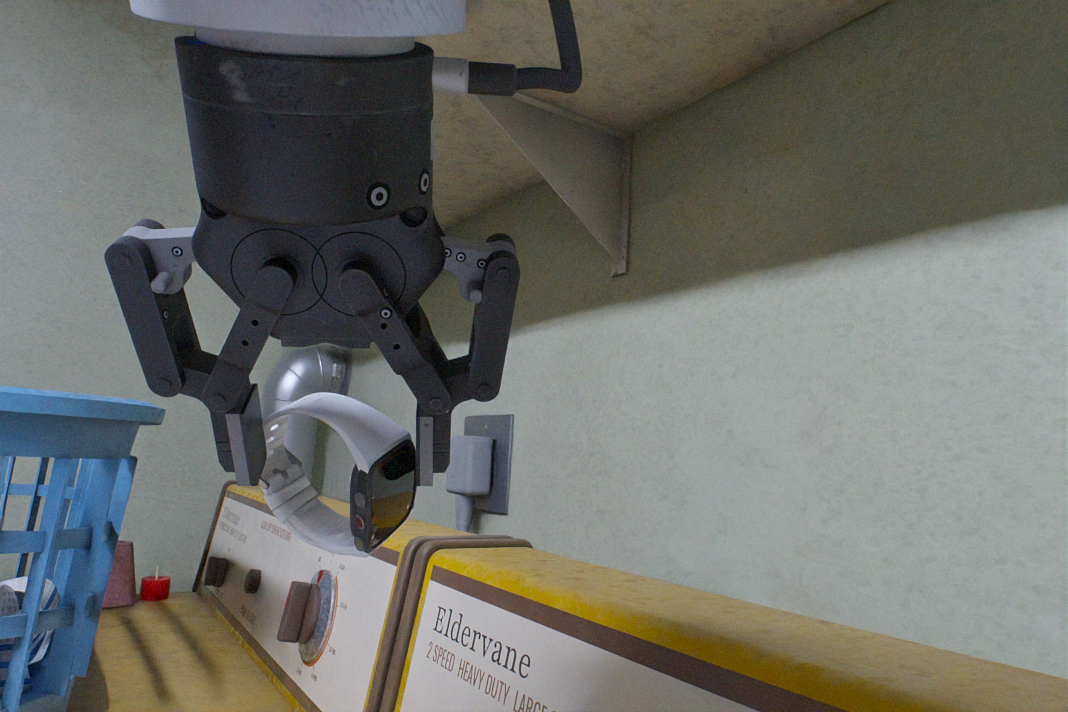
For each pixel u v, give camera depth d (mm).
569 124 671
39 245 1281
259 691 668
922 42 462
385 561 559
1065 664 357
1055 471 371
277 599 751
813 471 492
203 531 1395
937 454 424
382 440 283
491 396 271
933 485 423
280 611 731
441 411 273
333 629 604
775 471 518
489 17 527
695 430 589
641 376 653
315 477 1431
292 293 242
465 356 282
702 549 567
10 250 1256
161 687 661
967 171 428
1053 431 374
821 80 526
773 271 542
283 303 236
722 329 578
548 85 224
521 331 837
